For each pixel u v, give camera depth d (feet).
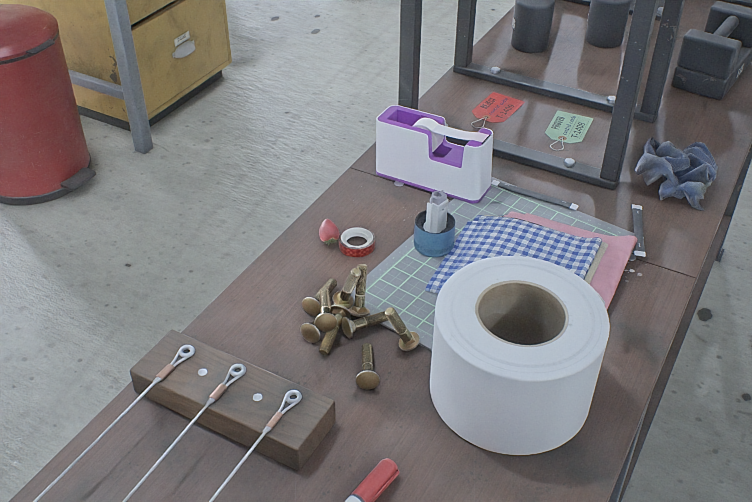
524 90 4.231
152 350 2.747
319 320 2.853
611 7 4.430
